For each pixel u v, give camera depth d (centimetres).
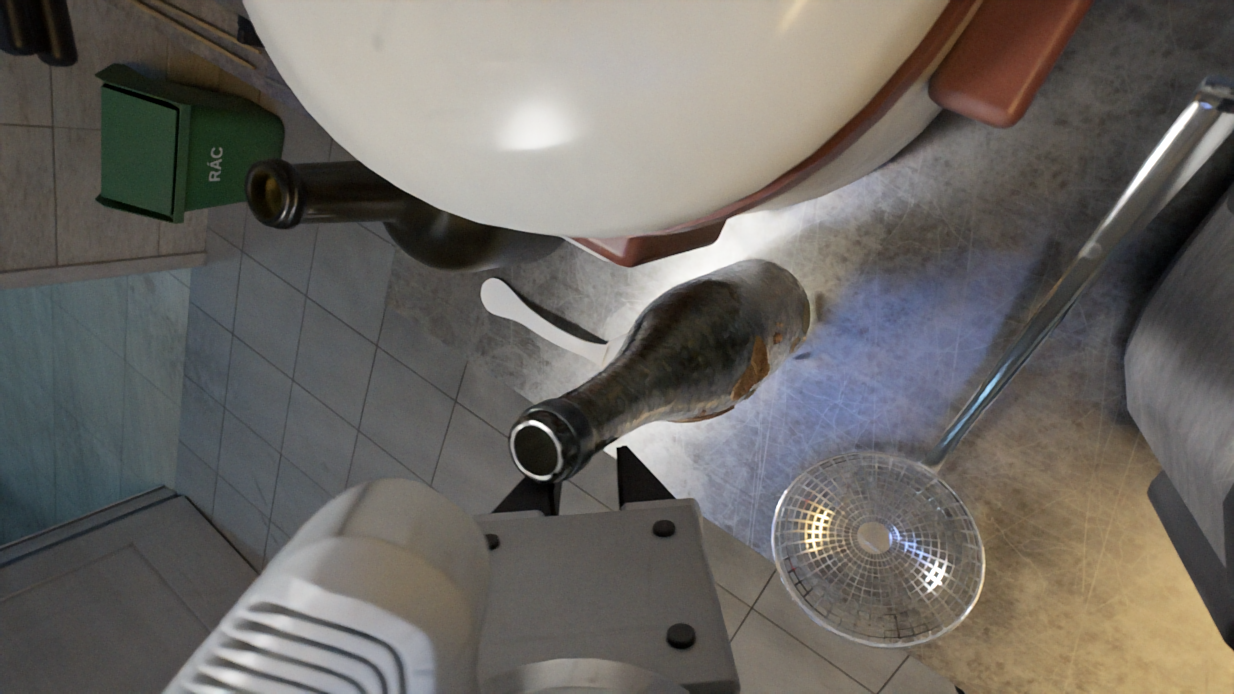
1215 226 27.6
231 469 238.6
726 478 47.7
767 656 150.4
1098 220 33.9
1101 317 34.9
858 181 38.9
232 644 8.3
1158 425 25.4
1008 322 36.9
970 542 40.8
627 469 24.0
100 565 226.0
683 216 20.4
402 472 194.6
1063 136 33.8
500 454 174.3
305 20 21.6
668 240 30.9
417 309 58.1
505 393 168.4
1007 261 36.3
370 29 20.3
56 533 232.2
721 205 20.3
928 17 16.4
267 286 203.7
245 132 172.7
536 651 13.9
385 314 182.1
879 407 41.4
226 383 226.9
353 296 186.4
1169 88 31.5
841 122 18.2
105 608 216.3
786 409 44.3
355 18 20.5
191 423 244.0
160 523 245.0
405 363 183.0
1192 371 23.0
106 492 290.8
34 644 200.9
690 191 18.4
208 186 170.9
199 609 226.9
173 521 247.7
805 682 147.4
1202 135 25.1
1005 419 38.2
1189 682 37.1
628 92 17.1
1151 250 33.2
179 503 254.4
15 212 167.1
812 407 43.5
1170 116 31.7
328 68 21.7
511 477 174.4
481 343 55.6
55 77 160.1
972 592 39.3
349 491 9.3
